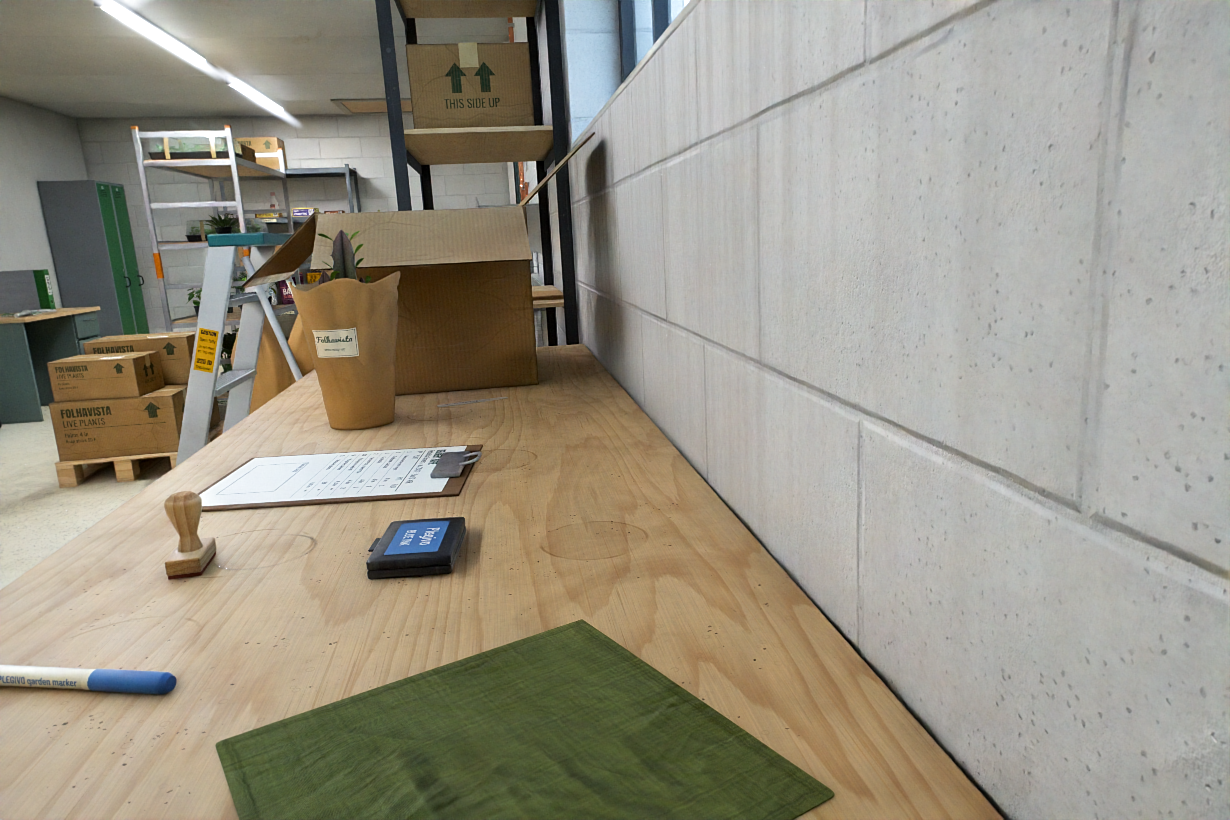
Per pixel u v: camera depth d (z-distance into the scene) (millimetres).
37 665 596
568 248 2290
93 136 8417
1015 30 354
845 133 524
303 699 529
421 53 2229
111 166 8489
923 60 427
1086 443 329
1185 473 284
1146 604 306
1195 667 287
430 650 582
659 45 1029
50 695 554
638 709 495
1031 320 357
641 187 1233
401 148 2180
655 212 1143
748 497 800
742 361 784
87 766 475
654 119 1102
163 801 440
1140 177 293
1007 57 361
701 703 498
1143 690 311
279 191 8748
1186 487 284
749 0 688
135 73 6415
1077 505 337
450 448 1131
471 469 1036
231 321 5560
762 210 693
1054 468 349
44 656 608
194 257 8758
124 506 960
